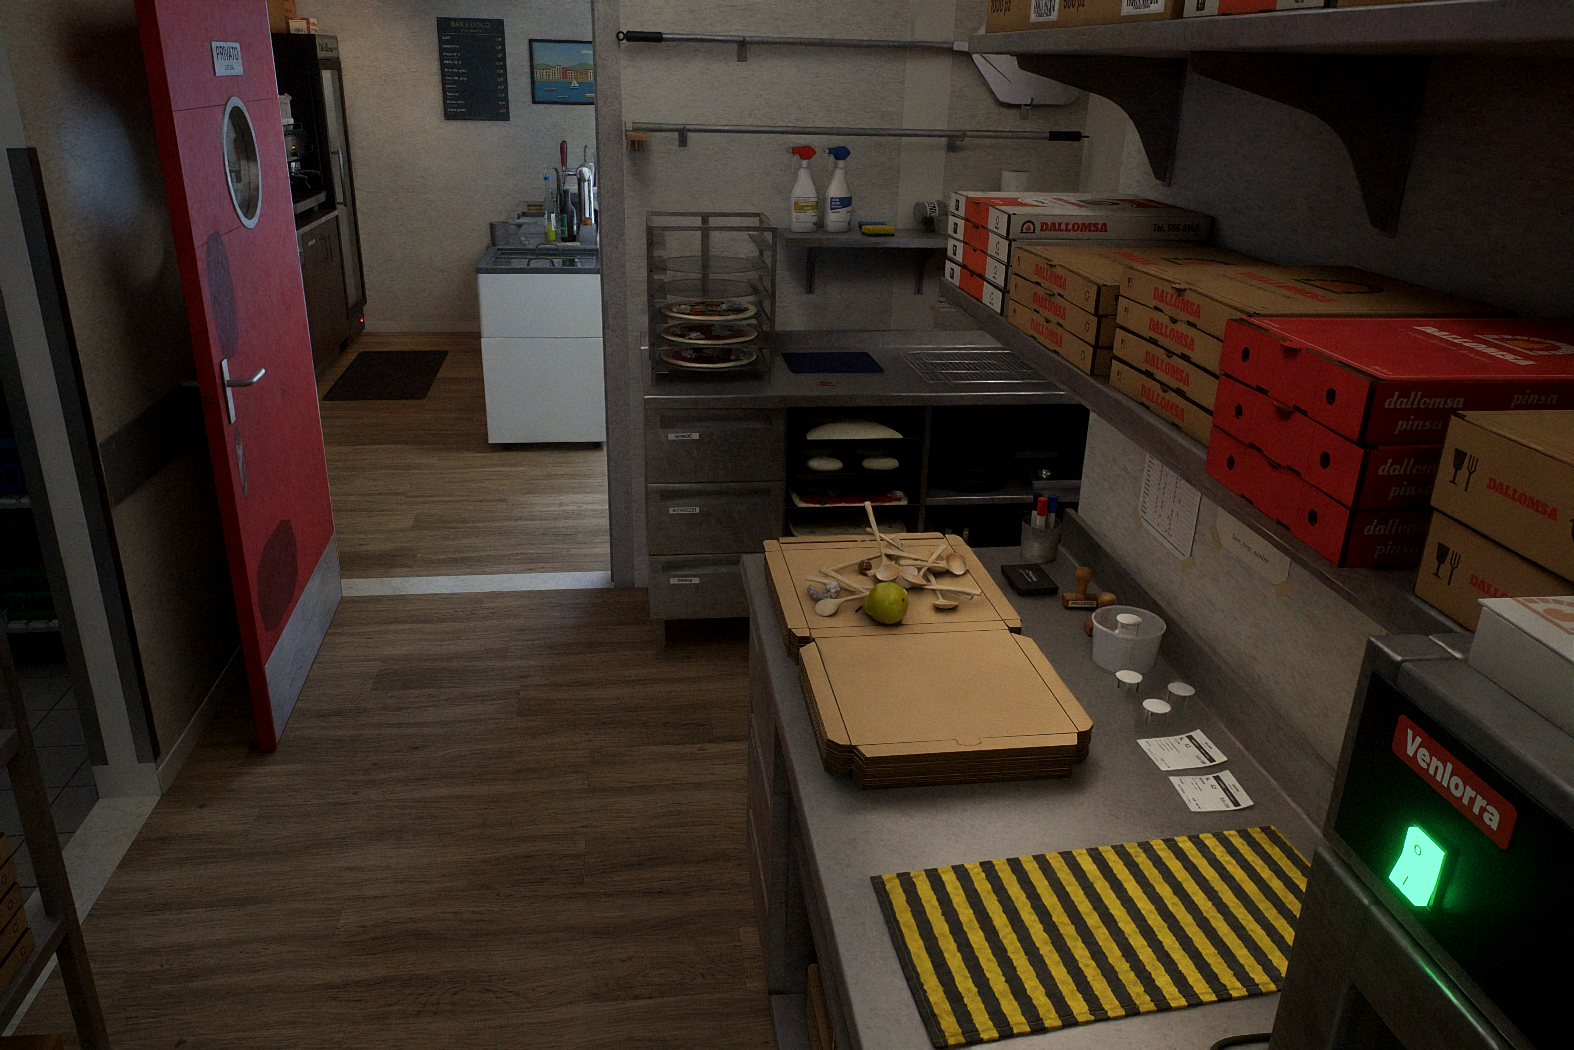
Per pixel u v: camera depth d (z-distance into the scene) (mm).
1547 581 736
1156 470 2022
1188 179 1884
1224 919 1331
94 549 2743
